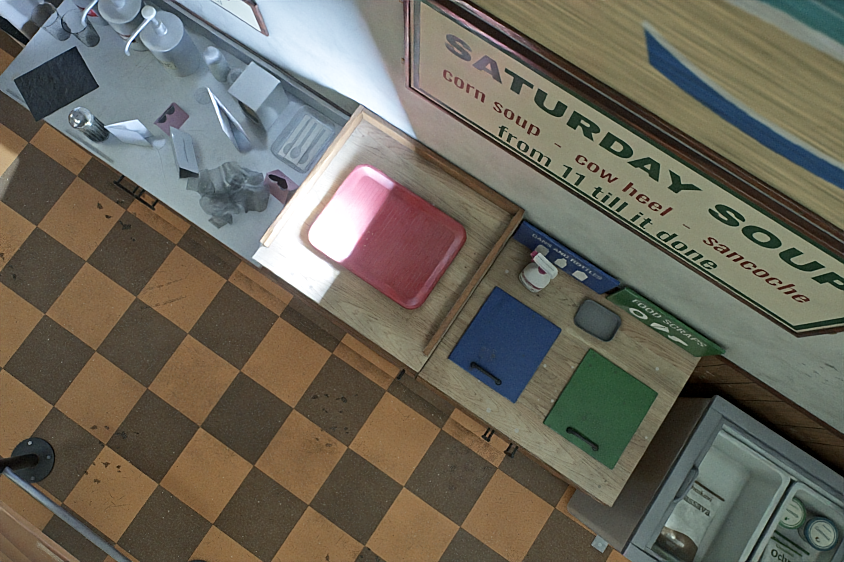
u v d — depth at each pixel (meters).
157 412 3.000
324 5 1.559
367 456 2.967
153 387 3.020
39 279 3.106
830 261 1.182
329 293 1.964
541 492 2.941
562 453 2.078
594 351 2.123
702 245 1.431
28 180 3.190
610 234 1.726
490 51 1.258
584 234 1.839
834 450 2.182
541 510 2.928
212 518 2.921
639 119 1.171
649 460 2.351
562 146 1.422
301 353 3.047
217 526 2.915
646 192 1.374
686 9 0.867
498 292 2.155
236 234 2.220
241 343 3.055
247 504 2.931
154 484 2.946
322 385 3.022
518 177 1.765
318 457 2.966
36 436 2.982
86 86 2.307
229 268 3.116
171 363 3.039
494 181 1.903
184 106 2.299
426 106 1.721
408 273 1.963
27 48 2.337
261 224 2.226
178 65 2.238
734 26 0.843
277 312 3.080
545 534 2.910
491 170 1.841
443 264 1.954
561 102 1.264
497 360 2.117
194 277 3.108
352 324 1.948
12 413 2.999
